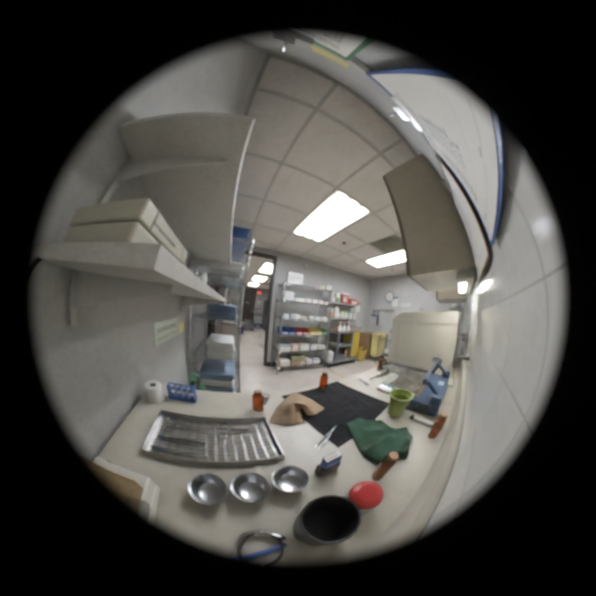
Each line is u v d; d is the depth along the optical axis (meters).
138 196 0.131
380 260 2.777
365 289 4.321
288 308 3.117
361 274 4.017
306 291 3.335
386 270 3.294
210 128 0.076
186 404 0.267
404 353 0.763
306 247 2.722
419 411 0.269
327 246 2.569
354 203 1.311
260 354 3.563
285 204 1.489
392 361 0.835
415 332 0.721
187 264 0.708
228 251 0.661
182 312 0.723
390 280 3.710
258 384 1.952
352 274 4.069
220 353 0.937
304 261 3.351
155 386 0.221
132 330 0.220
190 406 0.268
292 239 2.434
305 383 2.185
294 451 0.200
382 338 3.498
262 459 0.153
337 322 3.713
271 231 2.183
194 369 0.947
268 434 0.254
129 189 0.089
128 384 0.144
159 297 0.409
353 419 0.325
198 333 1.190
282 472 0.125
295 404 0.369
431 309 2.438
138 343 0.245
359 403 0.419
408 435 0.173
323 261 3.416
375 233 1.820
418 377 0.461
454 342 0.447
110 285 0.075
